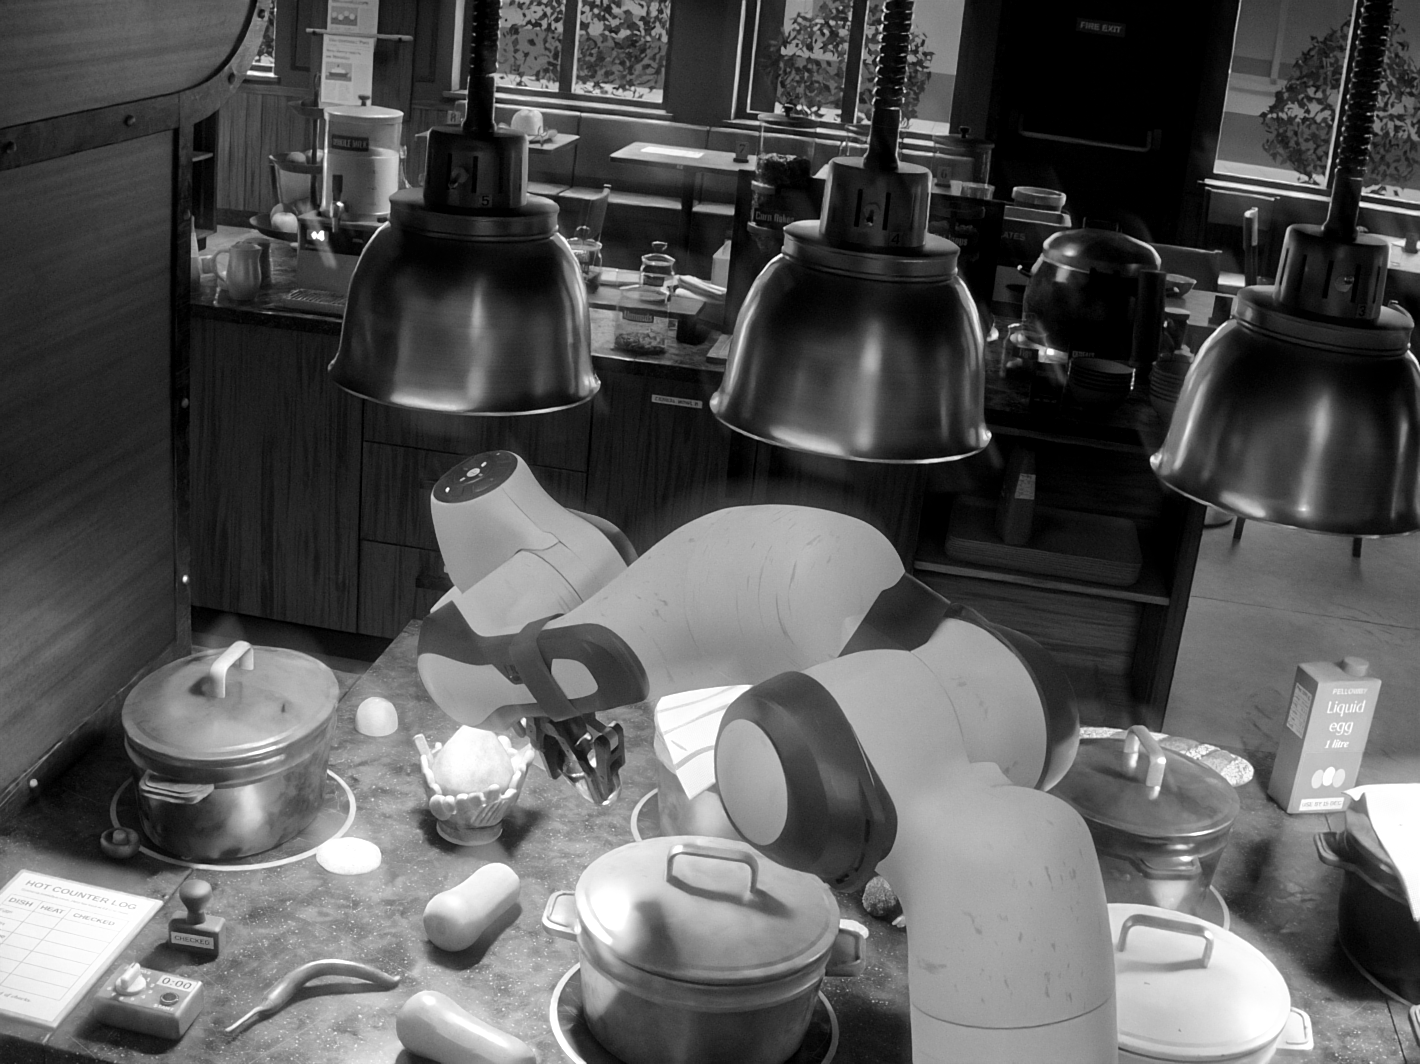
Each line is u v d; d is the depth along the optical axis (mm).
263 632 4424
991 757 919
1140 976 1451
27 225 1666
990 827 857
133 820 1821
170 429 2073
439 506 1280
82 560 1892
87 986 1527
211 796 1723
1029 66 8852
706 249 8803
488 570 1297
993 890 846
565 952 1675
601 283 4653
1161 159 8875
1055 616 4423
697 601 1020
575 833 1896
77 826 1798
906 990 1662
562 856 1847
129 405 1954
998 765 923
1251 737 4427
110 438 1918
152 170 1917
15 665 1771
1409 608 5469
